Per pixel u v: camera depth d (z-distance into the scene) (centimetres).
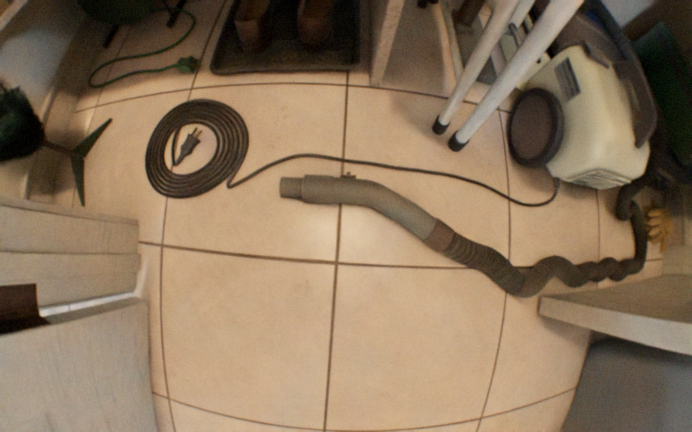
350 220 39.3
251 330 37.5
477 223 39.2
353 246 38.9
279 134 40.9
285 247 38.9
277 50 42.4
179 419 35.1
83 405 17.9
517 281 34.1
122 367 27.9
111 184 40.2
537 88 30.3
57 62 32.2
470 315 37.6
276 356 37.0
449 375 36.4
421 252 38.8
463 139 35.6
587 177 27.6
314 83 42.1
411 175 40.1
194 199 39.8
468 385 36.1
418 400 35.9
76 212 24.8
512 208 39.5
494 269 34.8
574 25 21.4
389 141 40.7
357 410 35.8
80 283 24.8
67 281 22.3
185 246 38.9
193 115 40.9
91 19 36.5
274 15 41.0
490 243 38.8
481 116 28.1
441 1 29.7
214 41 43.5
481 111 27.3
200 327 37.4
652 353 18.1
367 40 43.1
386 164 39.7
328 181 35.7
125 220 35.9
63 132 40.4
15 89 17.0
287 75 42.2
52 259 19.4
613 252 38.3
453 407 35.6
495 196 39.7
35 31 21.1
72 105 41.2
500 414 35.1
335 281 38.5
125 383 27.9
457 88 27.9
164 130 40.5
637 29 25.1
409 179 40.0
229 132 41.0
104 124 40.4
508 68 19.0
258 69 39.8
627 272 33.7
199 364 36.7
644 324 13.9
